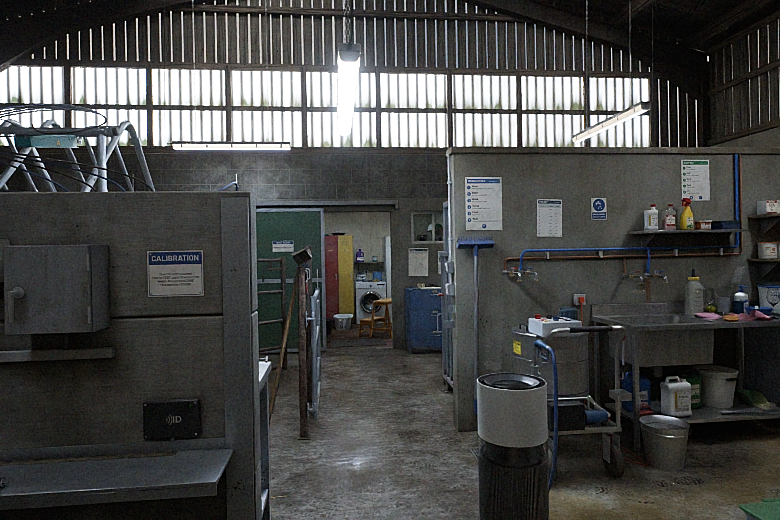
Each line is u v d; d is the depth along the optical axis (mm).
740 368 4099
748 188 4153
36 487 1562
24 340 1783
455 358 3936
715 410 3688
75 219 1801
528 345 3313
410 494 2902
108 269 1807
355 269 10447
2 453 1772
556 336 2949
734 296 4048
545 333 2940
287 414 4402
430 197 7418
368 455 3474
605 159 4020
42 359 1760
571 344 3228
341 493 2930
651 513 2644
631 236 4043
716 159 4123
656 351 3508
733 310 3951
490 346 3918
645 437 3248
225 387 1844
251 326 1868
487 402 1682
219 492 1854
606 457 3098
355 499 2855
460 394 3892
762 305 4032
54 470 1686
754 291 4158
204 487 1577
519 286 3943
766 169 4171
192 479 1598
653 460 3210
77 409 1801
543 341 2972
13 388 1779
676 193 4085
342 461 3382
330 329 8765
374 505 2783
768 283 4172
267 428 2370
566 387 3221
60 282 1656
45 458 1787
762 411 3646
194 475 1627
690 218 3958
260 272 7104
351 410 4480
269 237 7118
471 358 3901
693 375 3753
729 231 3918
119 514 1816
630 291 4042
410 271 7379
